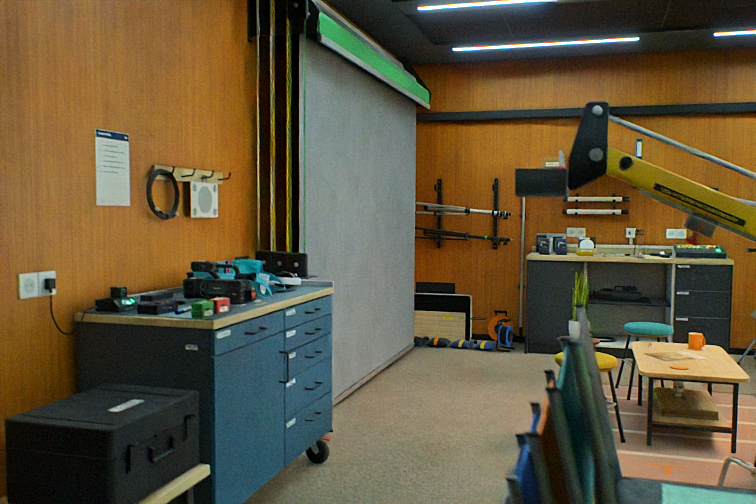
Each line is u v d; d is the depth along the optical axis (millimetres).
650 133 1978
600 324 6911
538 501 1252
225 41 3759
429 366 6008
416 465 3656
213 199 3607
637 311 6807
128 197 3005
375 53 4943
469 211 7094
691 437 4129
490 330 7036
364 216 5174
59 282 2634
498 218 7162
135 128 3044
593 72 6822
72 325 2705
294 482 3416
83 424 2093
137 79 3049
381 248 5610
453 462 3704
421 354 6513
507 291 7181
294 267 3836
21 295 2448
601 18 5628
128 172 3001
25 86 2453
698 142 6598
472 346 6745
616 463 1507
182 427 2391
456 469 3603
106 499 2049
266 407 2951
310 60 4129
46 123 2551
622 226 6832
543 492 1094
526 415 4573
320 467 3618
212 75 3641
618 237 6848
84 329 2682
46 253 2567
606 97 6802
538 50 6630
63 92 2628
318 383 3466
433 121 7289
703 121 6575
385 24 5749
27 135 2467
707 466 3656
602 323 6905
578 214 6940
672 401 4211
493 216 6961
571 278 6419
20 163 2440
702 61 6547
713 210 1929
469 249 7264
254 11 3994
